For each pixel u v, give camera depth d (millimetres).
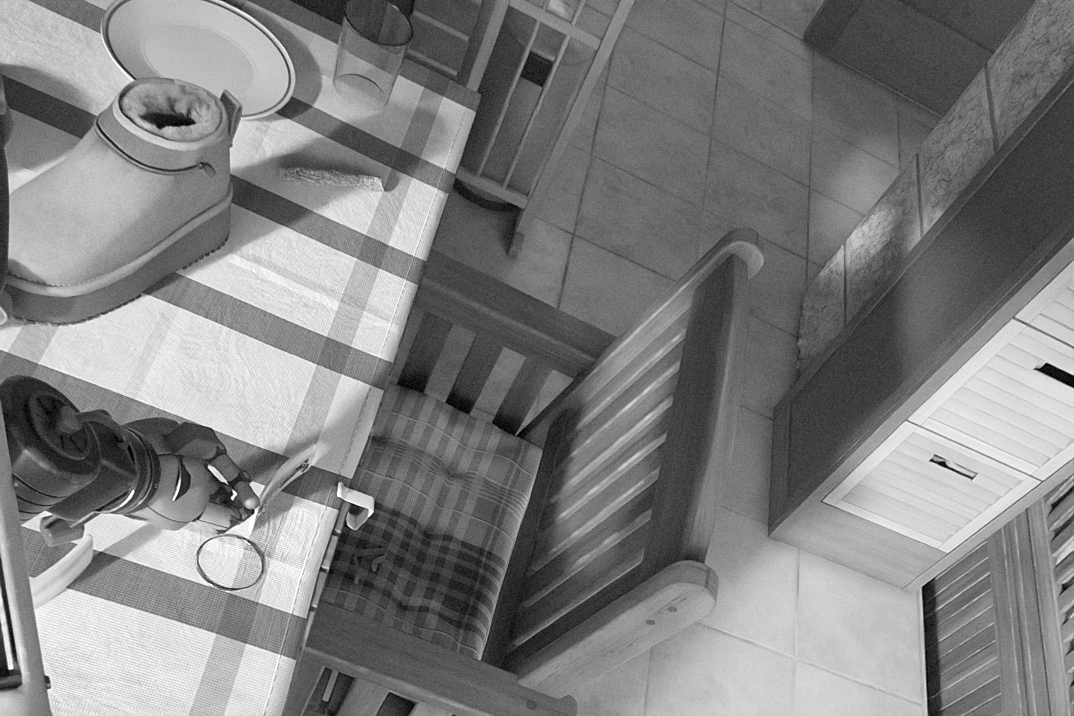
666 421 1155
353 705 1188
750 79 3144
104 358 931
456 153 1242
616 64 2896
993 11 3229
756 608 2191
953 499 2123
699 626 2107
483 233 2376
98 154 883
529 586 1273
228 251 1041
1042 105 1809
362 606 1250
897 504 2163
